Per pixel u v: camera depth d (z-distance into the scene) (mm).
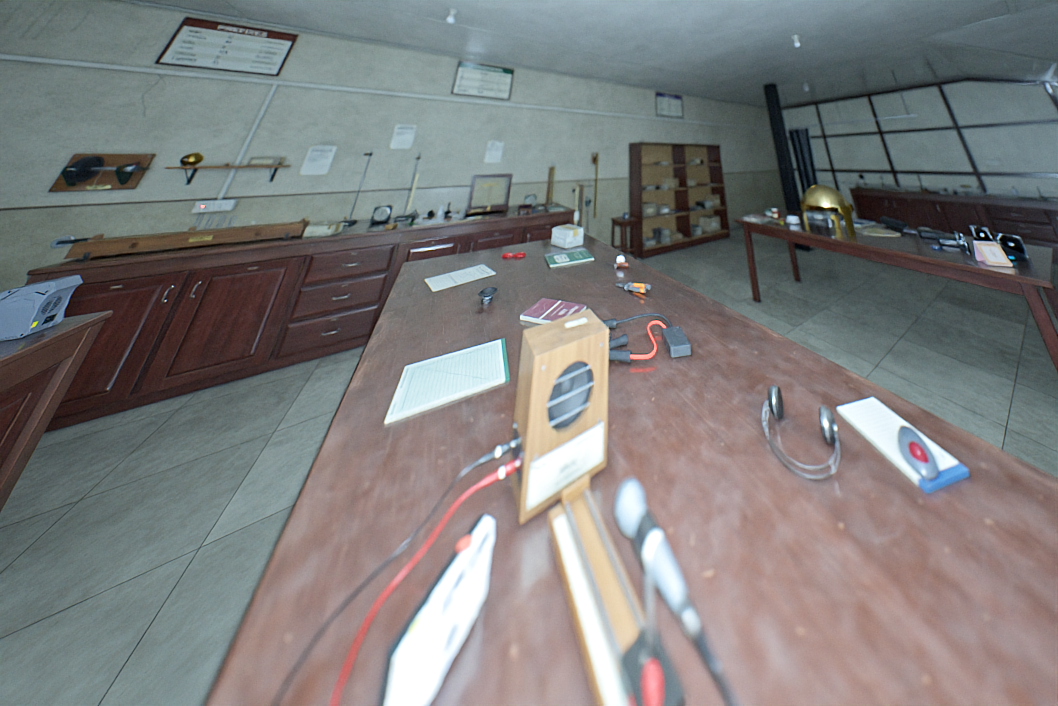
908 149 5804
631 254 4442
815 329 2450
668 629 359
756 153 7238
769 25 3181
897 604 377
